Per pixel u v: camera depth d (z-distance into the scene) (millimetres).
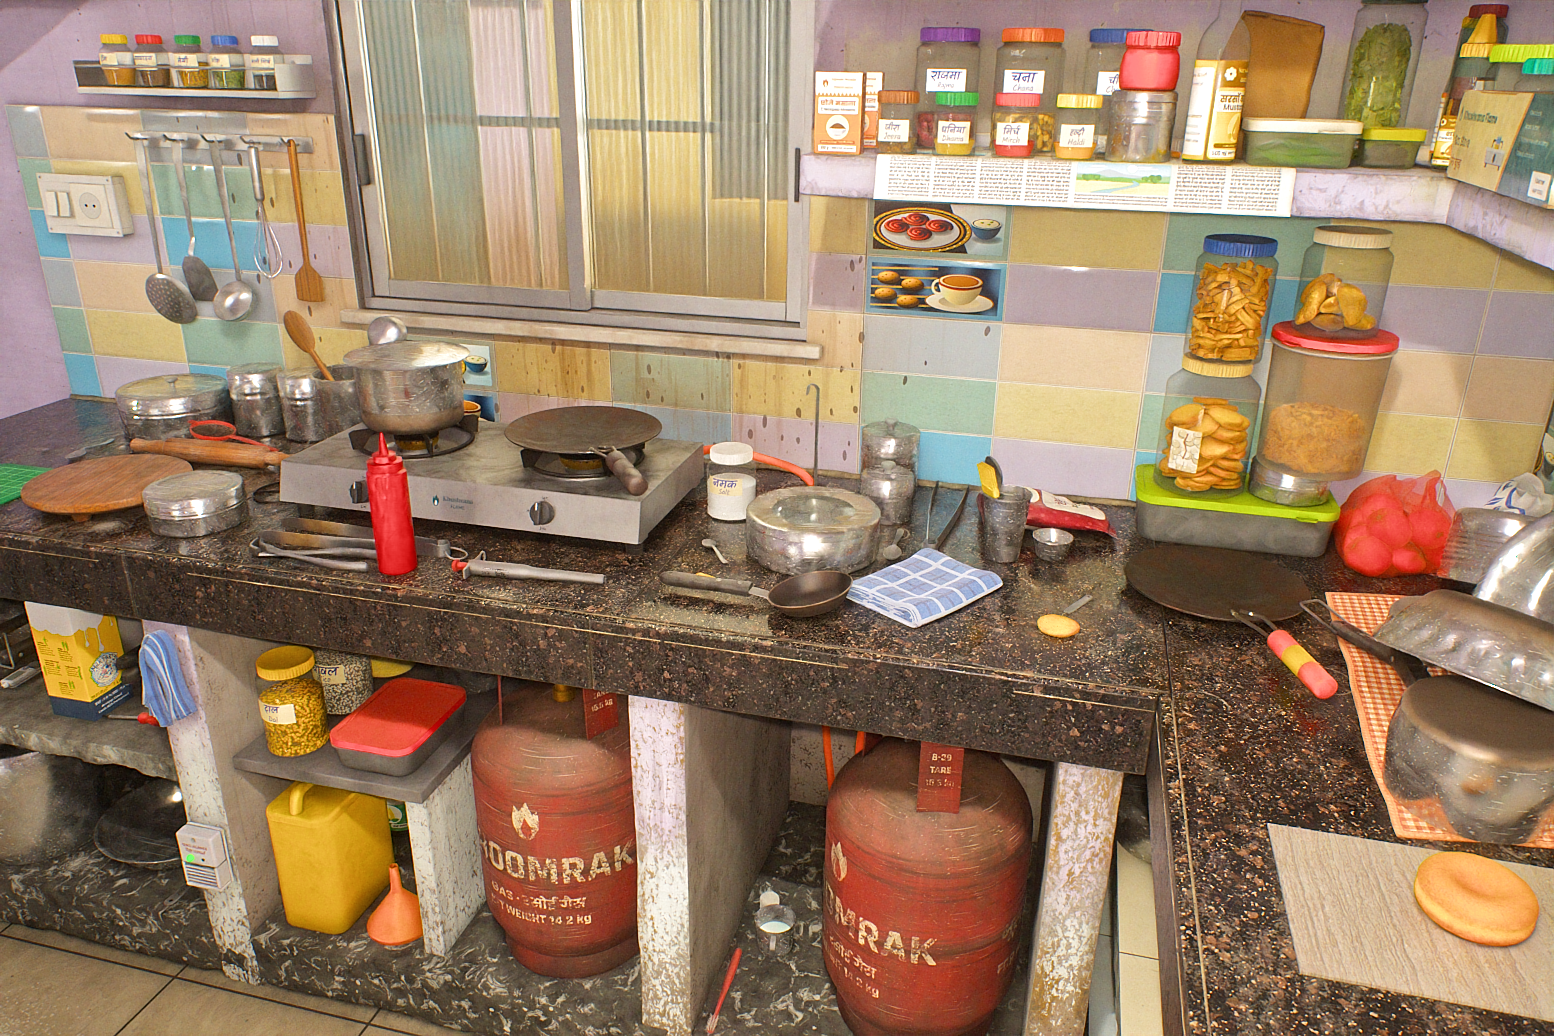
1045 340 1860
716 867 1820
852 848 1617
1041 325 1856
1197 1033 874
